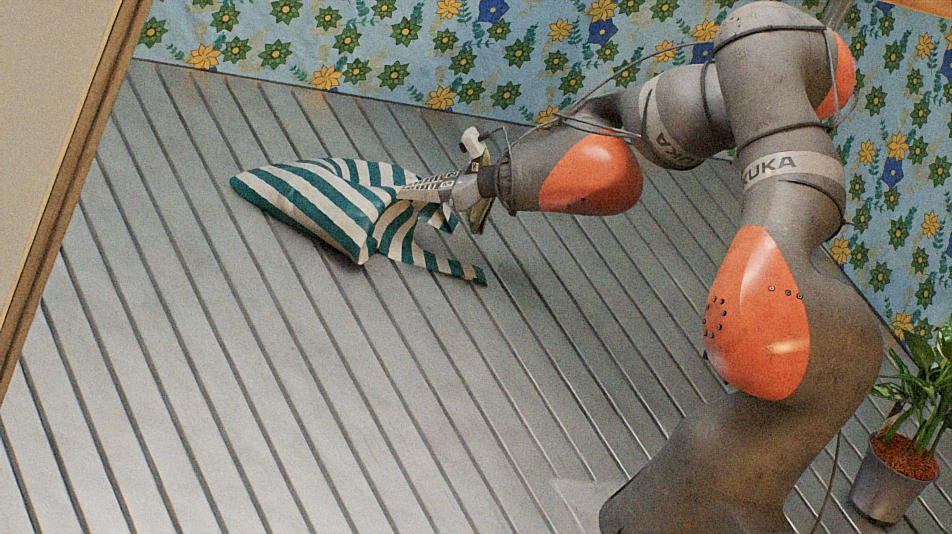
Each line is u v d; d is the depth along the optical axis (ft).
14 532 8.622
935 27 13.182
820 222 9.847
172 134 11.747
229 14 12.333
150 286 10.461
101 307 10.154
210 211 11.248
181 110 12.004
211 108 12.163
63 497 8.923
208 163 11.644
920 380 10.825
